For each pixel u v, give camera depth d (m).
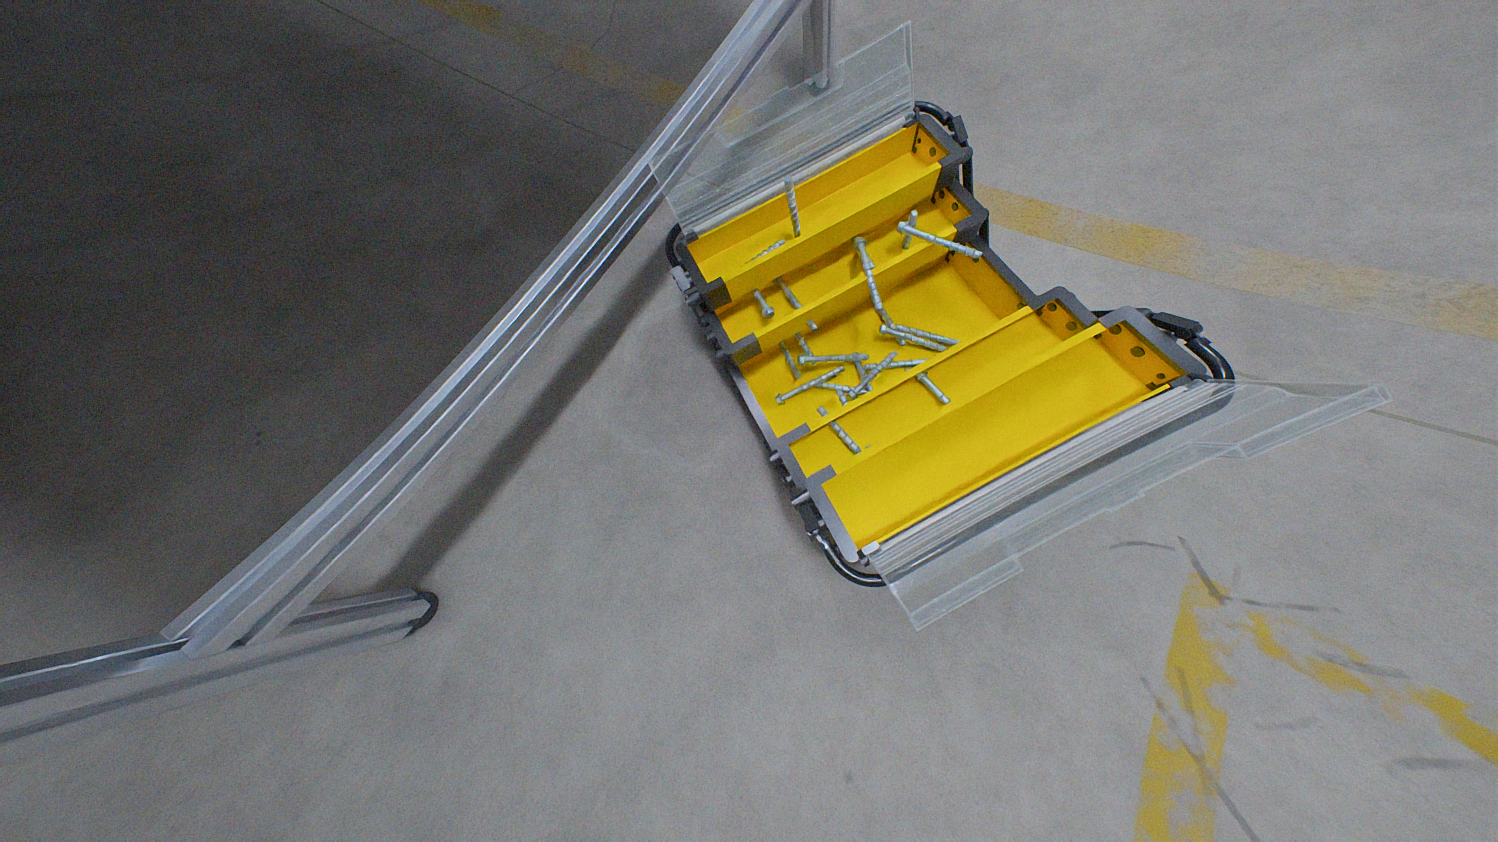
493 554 0.657
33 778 0.641
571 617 0.611
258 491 0.742
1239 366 0.619
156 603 0.698
